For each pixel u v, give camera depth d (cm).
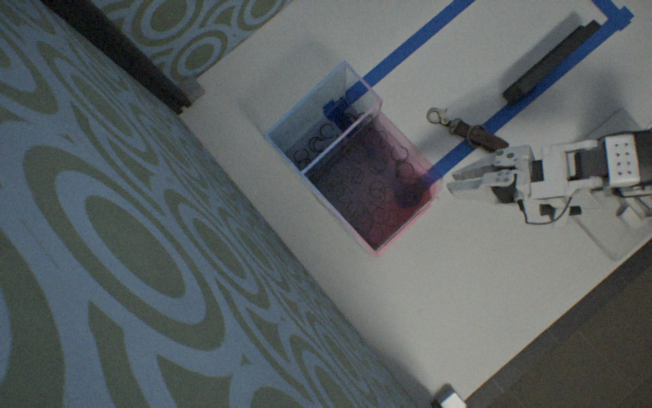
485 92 78.5
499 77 78.7
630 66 78.5
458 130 76.8
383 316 75.5
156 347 15.1
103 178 22.6
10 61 23.4
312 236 76.8
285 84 79.3
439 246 76.3
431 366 74.6
